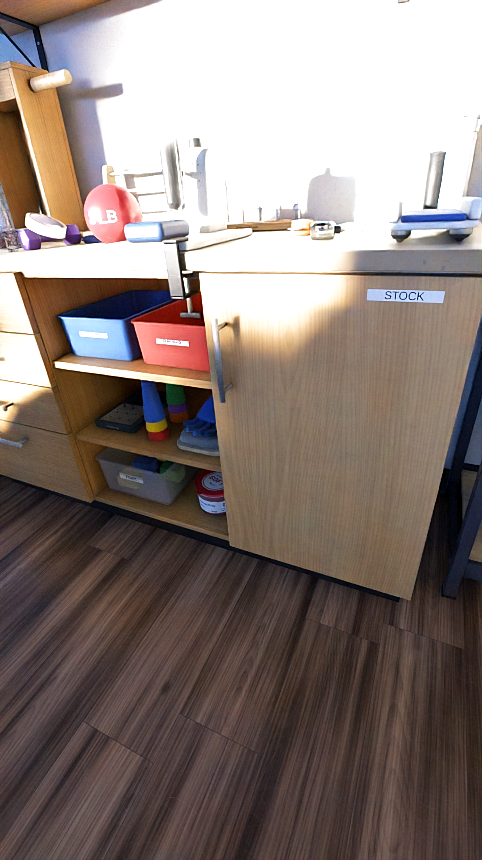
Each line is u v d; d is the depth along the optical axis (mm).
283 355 718
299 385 735
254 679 851
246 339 734
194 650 916
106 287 1169
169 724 785
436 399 642
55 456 1210
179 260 686
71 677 877
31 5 1017
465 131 781
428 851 605
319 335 672
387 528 814
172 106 1099
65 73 1045
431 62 841
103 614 1012
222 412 845
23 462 1312
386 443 719
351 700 803
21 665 906
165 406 1250
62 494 1428
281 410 779
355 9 848
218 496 1108
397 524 798
